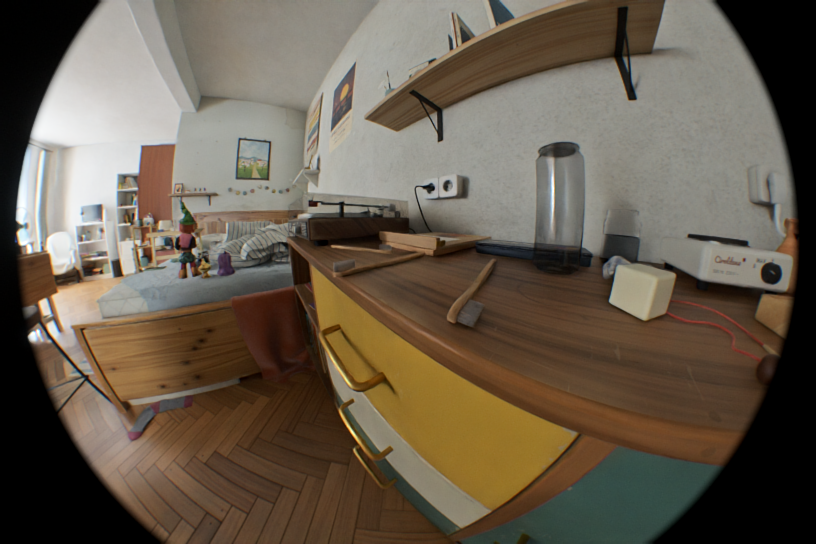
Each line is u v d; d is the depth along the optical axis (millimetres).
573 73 255
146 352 262
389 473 226
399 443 162
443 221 608
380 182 871
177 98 859
